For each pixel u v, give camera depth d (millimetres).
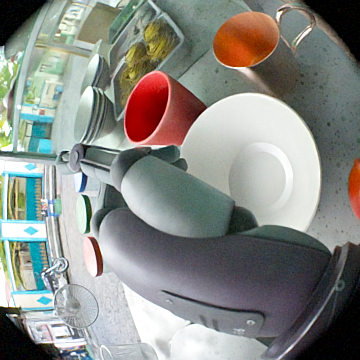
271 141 201
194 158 237
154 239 65
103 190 110
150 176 75
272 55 137
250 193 229
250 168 231
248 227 62
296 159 167
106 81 559
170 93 214
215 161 241
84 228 395
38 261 5902
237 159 241
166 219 65
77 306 324
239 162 241
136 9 463
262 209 215
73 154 106
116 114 459
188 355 212
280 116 157
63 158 117
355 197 103
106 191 103
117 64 527
